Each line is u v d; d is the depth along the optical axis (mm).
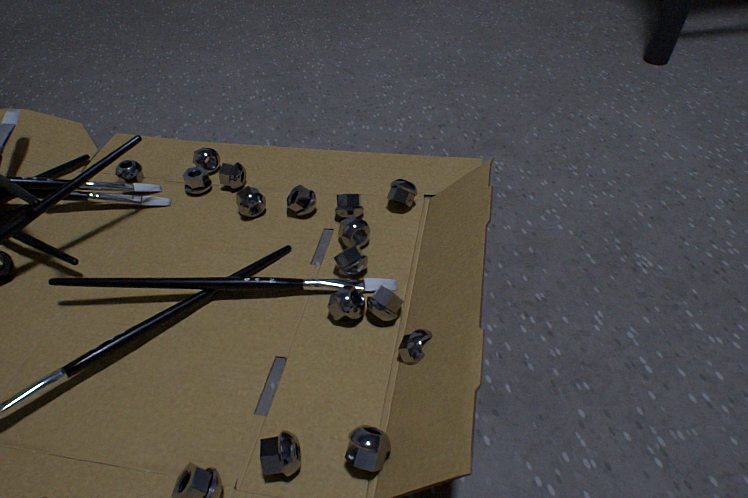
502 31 768
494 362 376
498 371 371
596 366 370
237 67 725
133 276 449
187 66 734
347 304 386
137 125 628
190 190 516
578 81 654
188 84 696
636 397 352
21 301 433
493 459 327
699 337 383
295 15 846
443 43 748
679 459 322
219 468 328
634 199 493
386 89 662
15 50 799
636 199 493
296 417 350
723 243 448
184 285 412
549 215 483
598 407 348
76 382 377
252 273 445
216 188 530
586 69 675
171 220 498
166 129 619
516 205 495
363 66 709
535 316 403
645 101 614
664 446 328
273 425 347
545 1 840
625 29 754
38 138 576
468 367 312
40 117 596
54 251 440
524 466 323
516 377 367
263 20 837
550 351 380
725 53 689
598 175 521
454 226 427
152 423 352
